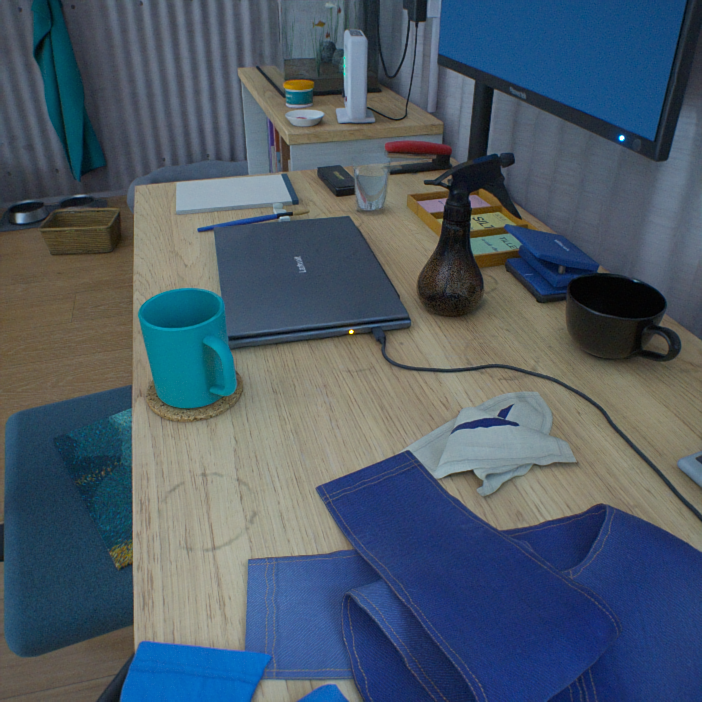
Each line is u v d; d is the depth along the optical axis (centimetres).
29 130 300.0
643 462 57.5
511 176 117.6
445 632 39.8
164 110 311.4
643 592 44.2
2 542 90.5
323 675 40.6
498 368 69.9
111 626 75.9
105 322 220.5
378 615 41.9
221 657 41.1
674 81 54.4
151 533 50.6
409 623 41.9
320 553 49.1
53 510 86.8
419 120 137.7
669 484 54.6
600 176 94.0
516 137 113.6
